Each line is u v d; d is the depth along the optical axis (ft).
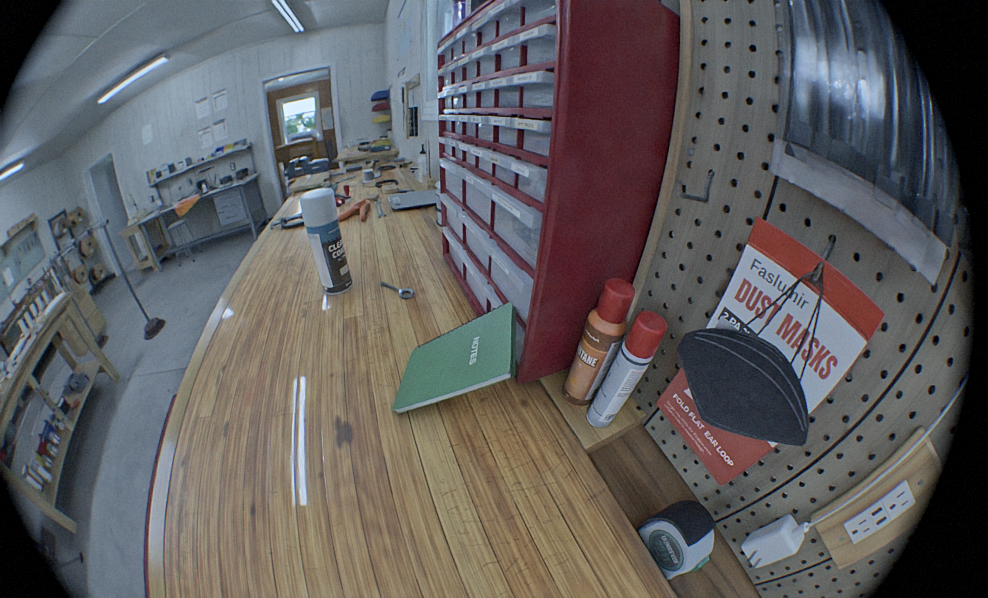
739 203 0.551
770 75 0.303
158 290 6.969
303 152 18.931
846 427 0.225
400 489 0.830
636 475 0.920
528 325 1.007
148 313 5.829
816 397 0.320
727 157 0.542
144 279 7.698
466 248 1.599
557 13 0.448
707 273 0.711
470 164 1.305
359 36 8.263
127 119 4.914
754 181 0.484
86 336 2.567
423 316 1.595
